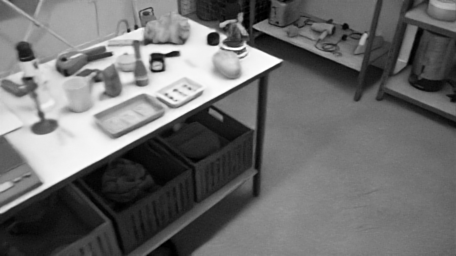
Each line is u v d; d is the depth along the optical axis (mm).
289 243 1912
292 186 2199
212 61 1568
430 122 2648
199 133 2009
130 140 1256
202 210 1810
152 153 1857
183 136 1984
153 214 1626
